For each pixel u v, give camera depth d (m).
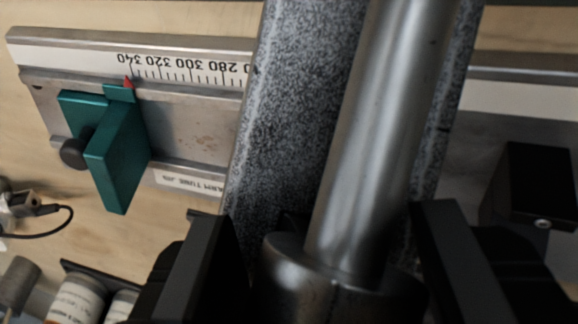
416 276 0.359
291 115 0.109
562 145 0.235
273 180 0.111
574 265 0.281
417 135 0.078
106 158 0.319
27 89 0.436
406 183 0.079
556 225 0.217
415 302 0.074
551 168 0.230
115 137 0.327
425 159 0.102
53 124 0.430
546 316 0.062
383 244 0.080
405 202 0.103
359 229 0.080
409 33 0.076
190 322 0.076
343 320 0.075
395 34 0.077
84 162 0.360
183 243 0.098
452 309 0.063
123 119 0.335
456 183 0.279
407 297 0.074
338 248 0.081
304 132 0.109
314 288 0.077
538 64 0.219
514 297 0.066
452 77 0.100
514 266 0.072
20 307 0.734
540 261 0.071
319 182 0.108
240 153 0.113
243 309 0.102
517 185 0.230
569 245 0.273
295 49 0.109
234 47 0.287
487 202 0.266
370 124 0.079
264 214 0.112
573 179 0.224
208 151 0.359
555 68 0.215
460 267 0.069
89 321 0.642
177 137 0.364
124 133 0.338
